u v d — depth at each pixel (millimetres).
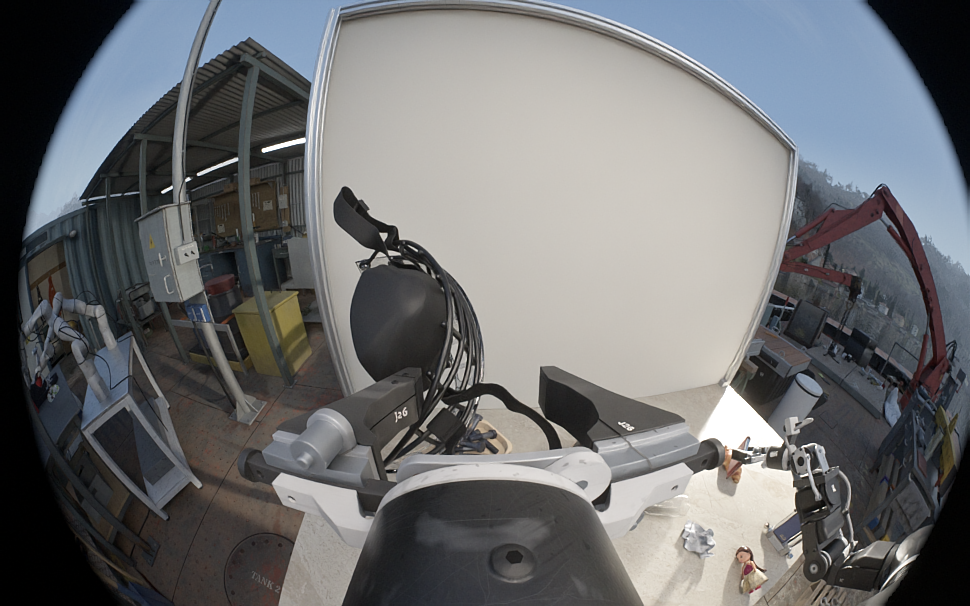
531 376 666
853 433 866
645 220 510
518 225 495
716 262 575
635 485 58
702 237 538
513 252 519
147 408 598
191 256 663
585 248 529
